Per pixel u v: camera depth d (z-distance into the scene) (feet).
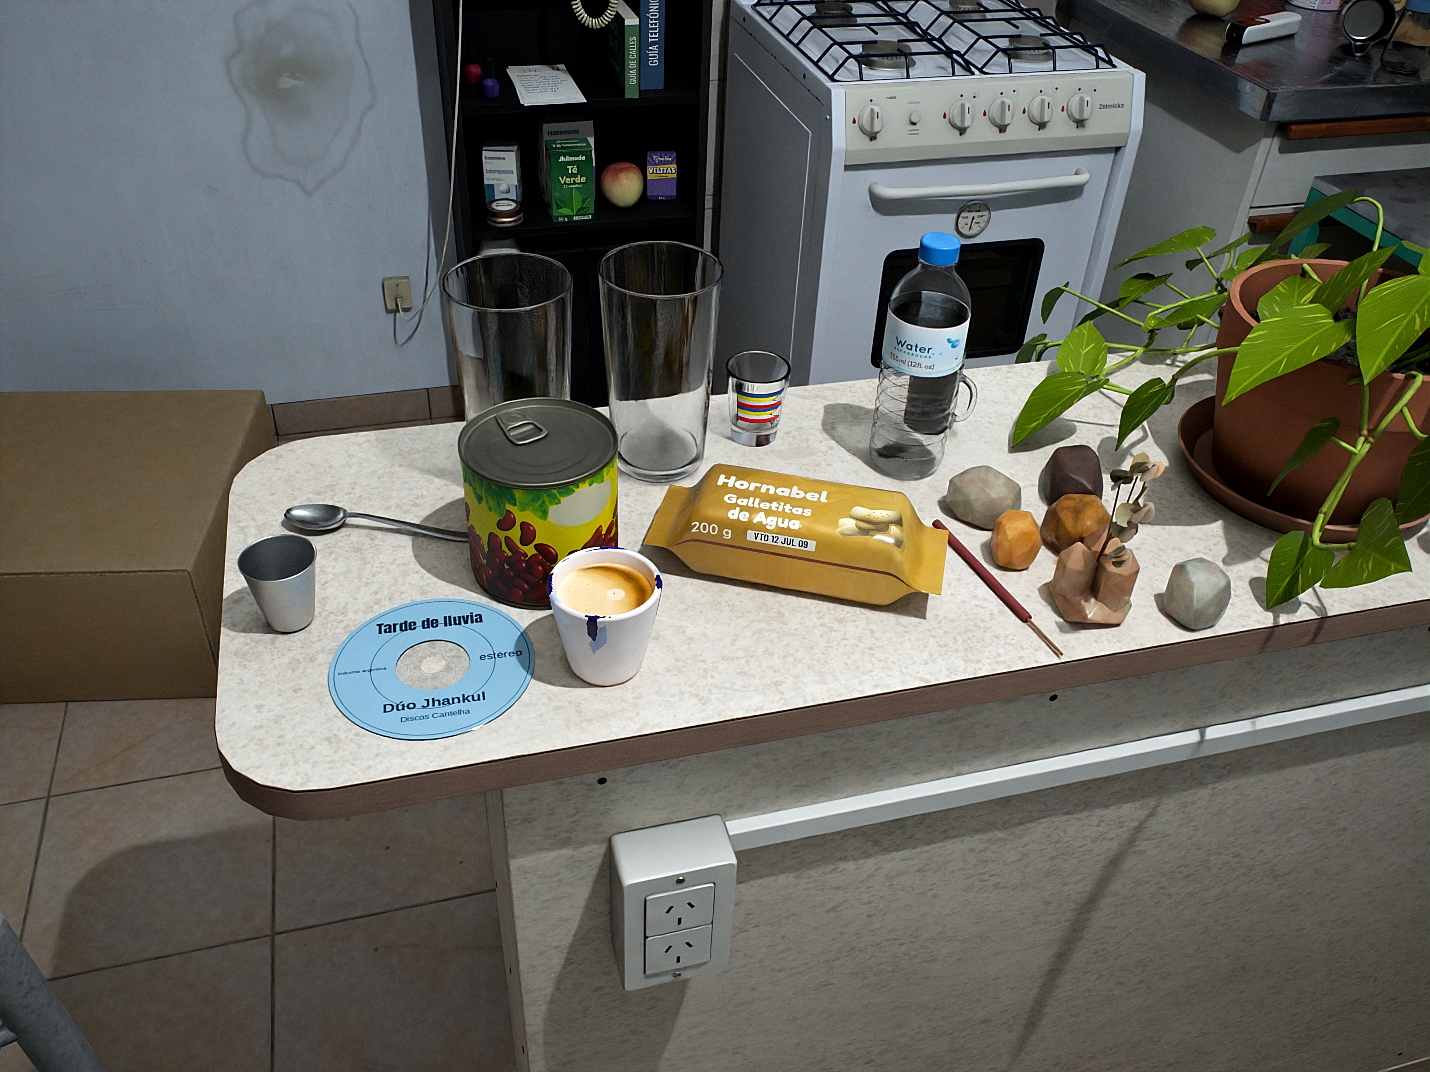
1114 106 6.073
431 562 2.595
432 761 2.153
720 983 2.921
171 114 6.796
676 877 2.411
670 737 2.247
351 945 5.113
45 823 5.555
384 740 2.188
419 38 6.905
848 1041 3.268
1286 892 3.432
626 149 7.597
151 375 7.675
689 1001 2.932
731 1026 3.056
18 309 7.211
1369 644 2.794
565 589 2.272
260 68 6.775
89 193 6.929
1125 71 6.095
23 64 6.455
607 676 2.287
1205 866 3.216
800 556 2.470
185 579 5.735
